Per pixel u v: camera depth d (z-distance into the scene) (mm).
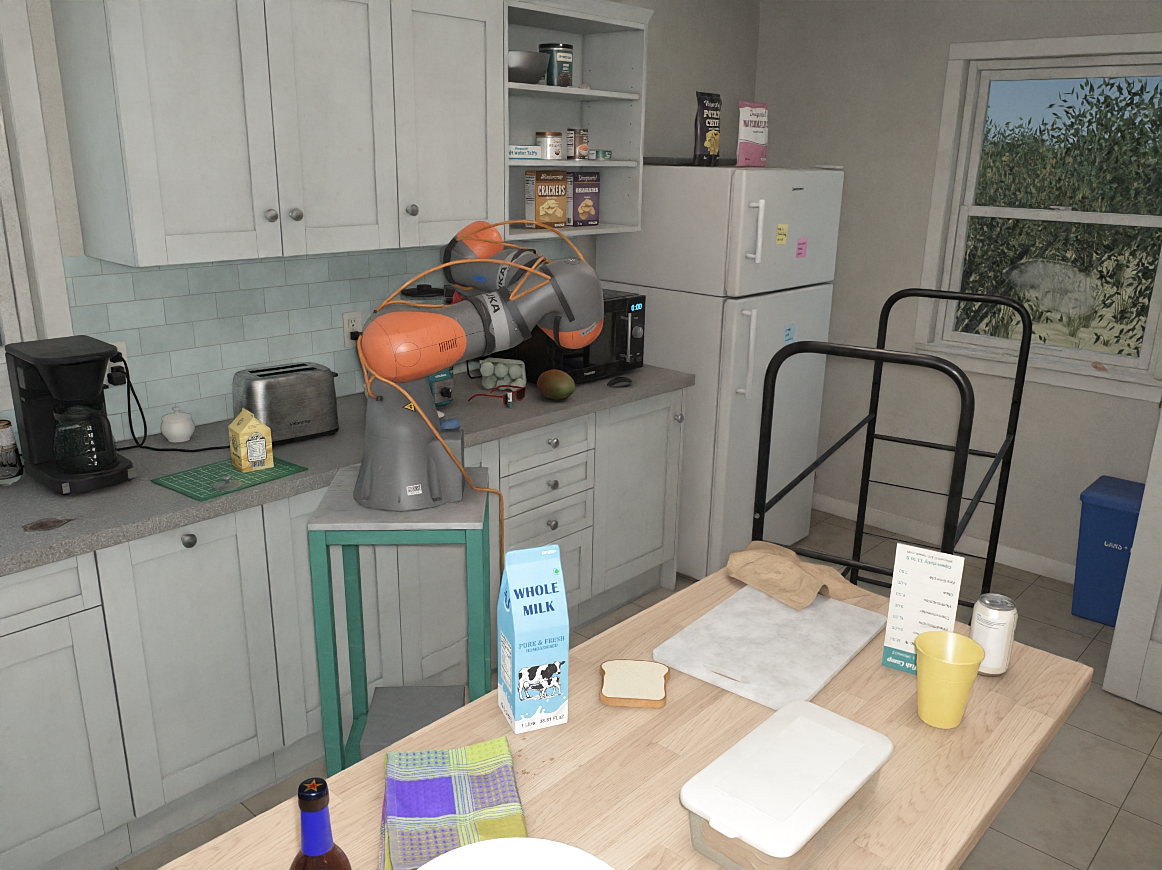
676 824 1143
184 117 2208
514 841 983
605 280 3818
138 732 2181
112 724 2129
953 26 3794
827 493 4649
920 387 4210
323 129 2482
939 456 4217
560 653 1302
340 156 2537
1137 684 3041
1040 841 2433
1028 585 3908
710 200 3391
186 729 2283
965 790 1215
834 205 3791
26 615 1938
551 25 3264
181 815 2389
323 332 2984
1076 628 3555
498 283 2289
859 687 1448
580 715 1360
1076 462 3825
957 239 4024
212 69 2232
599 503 3302
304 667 2509
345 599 2437
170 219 2235
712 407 3580
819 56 4204
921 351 4158
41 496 2163
